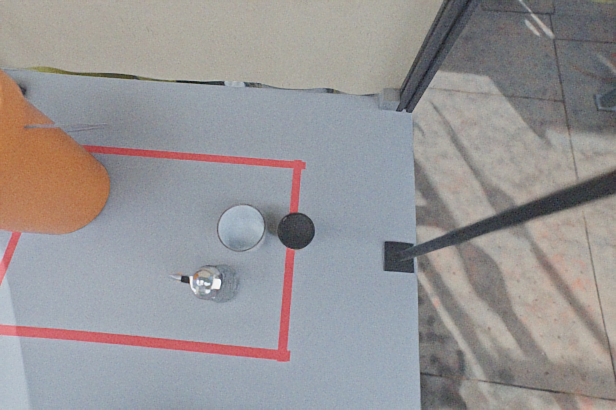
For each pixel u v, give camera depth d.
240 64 0.651
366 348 0.536
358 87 0.673
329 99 0.693
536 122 1.624
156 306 0.553
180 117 0.675
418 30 0.526
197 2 0.510
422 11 0.491
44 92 0.692
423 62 0.534
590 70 1.731
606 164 1.551
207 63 0.650
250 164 0.641
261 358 0.529
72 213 0.533
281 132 0.665
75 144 0.526
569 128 1.614
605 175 0.176
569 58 1.756
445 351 1.278
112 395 0.510
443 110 1.641
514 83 1.700
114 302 0.555
